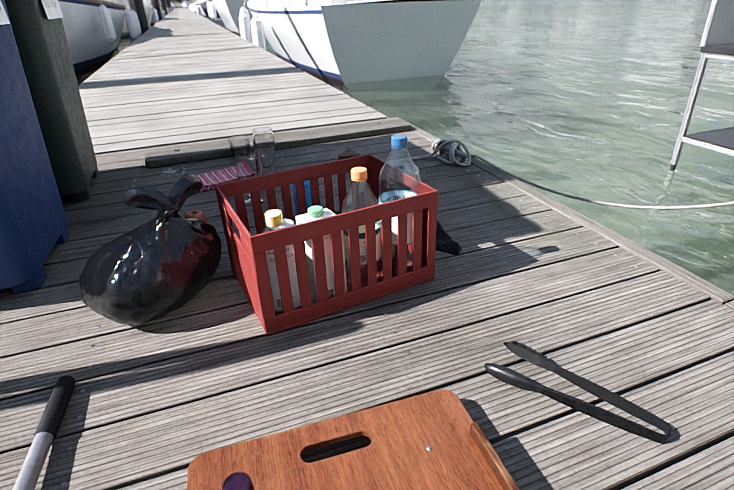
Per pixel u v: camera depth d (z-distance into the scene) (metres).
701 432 0.667
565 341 0.853
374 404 0.737
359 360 0.827
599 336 0.877
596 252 1.150
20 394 0.780
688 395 0.729
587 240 1.193
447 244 1.174
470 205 1.418
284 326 0.903
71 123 1.457
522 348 0.822
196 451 0.668
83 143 1.587
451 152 1.715
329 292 0.948
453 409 0.680
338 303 0.945
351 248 0.904
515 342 0.822
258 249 0.805
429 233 0.988
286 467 0.603
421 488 0.572
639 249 1.143
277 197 1.518
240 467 0.605
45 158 1.196
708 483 0.597
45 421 0.683
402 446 0.626
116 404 0.752
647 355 0.813
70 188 1.484
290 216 1.141
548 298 0.975
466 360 0.818
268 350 0.859
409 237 0.985
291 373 0.810
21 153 1.052
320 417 0.717
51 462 0.656
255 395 0.761
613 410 0.710
